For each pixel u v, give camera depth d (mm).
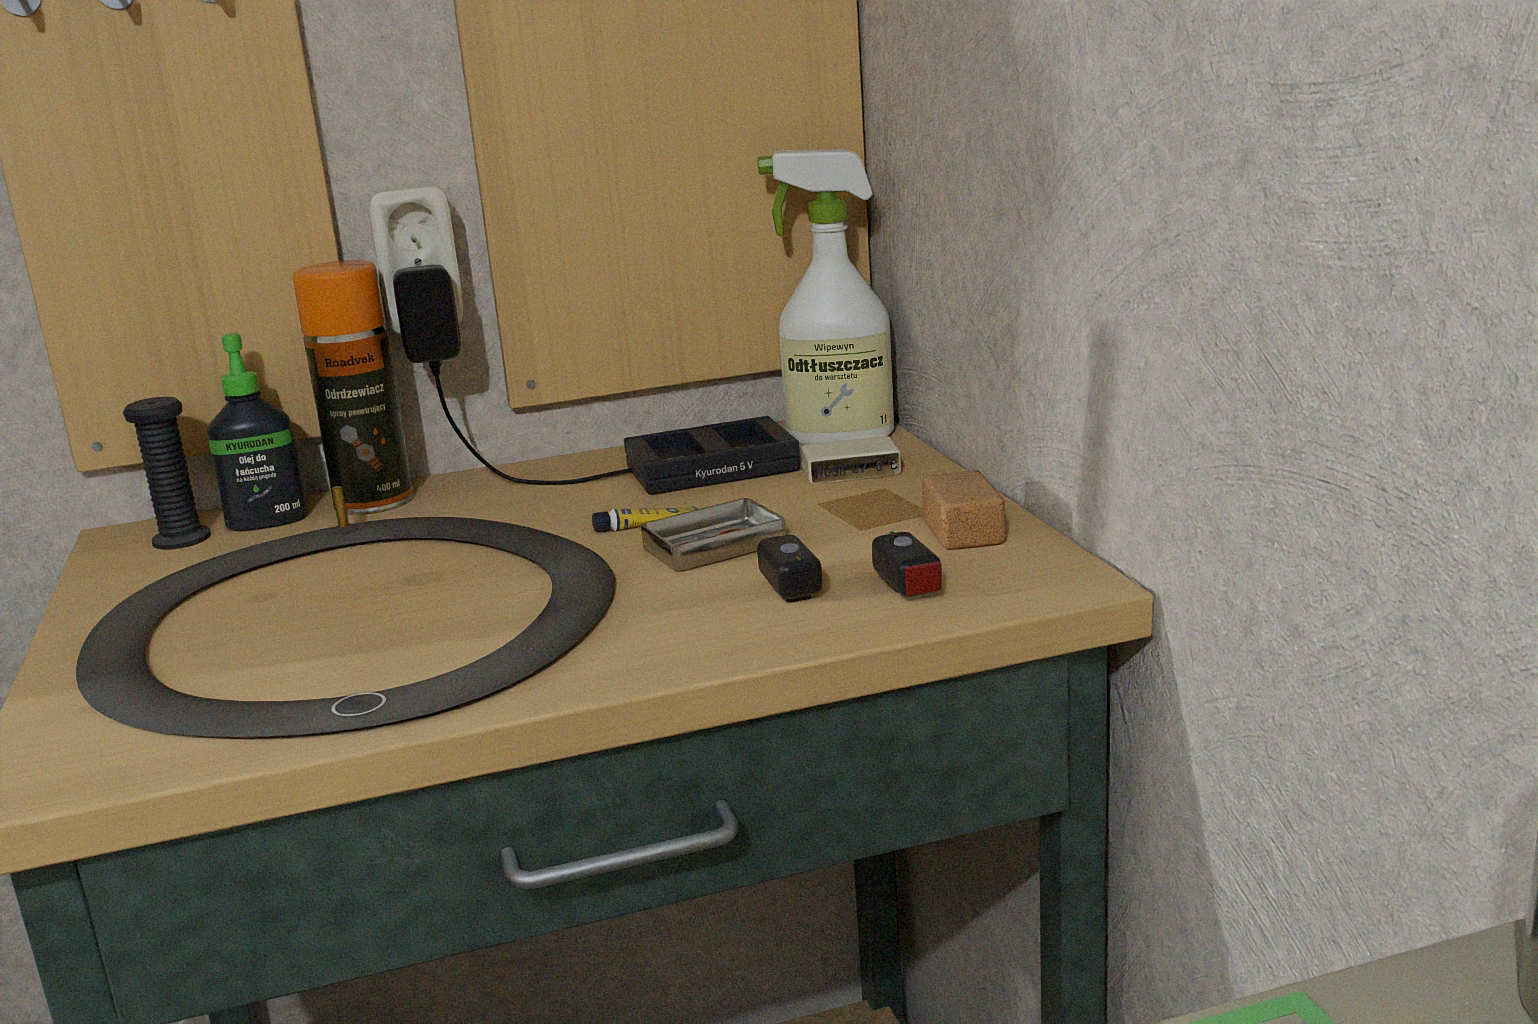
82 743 824
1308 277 720
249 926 815
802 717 877
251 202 1139
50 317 1123
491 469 1206
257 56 1109
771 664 855
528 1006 1458
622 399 1292
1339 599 738
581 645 900
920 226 1187
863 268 1303
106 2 1066
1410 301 653
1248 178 753
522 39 1160
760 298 1284
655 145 1216
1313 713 776
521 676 853
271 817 786
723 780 874
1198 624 873
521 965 1441
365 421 1146
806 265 1287
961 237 1113
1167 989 990
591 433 1293
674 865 883
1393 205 654
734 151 1237
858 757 897
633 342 1263
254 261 1153
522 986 1449
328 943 832
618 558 1036
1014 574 955
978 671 890
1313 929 809
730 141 1233
